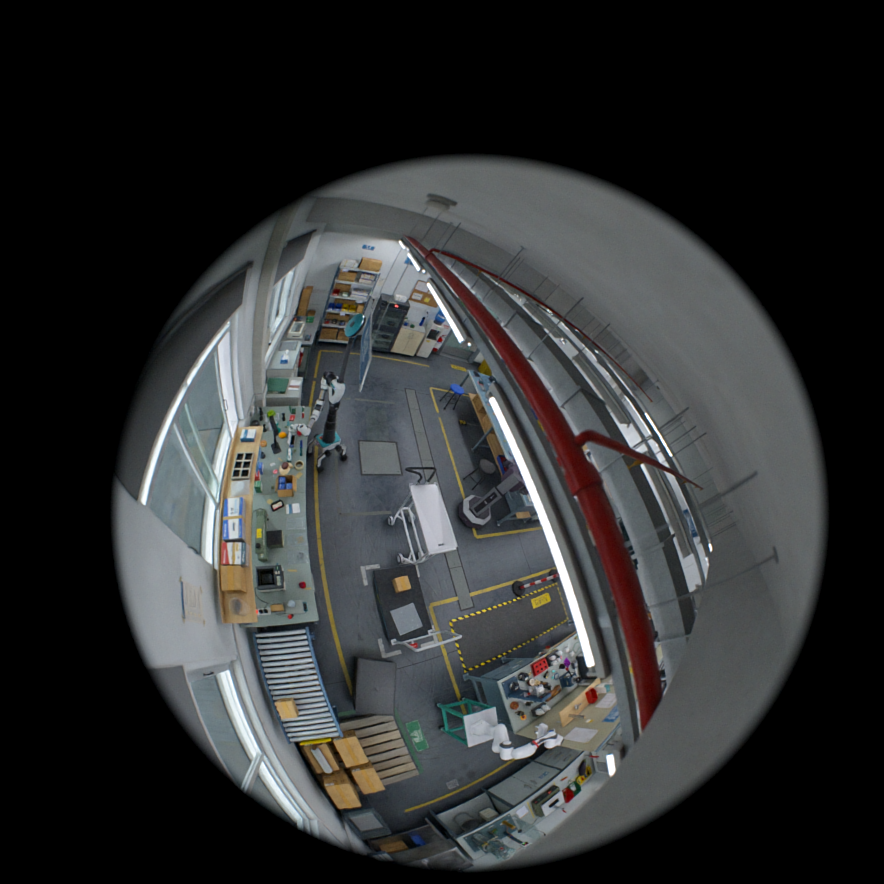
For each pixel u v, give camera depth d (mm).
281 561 1778
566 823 151
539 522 4941
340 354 4190
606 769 1971
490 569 3871
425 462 4117
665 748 227
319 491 2990
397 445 3971
